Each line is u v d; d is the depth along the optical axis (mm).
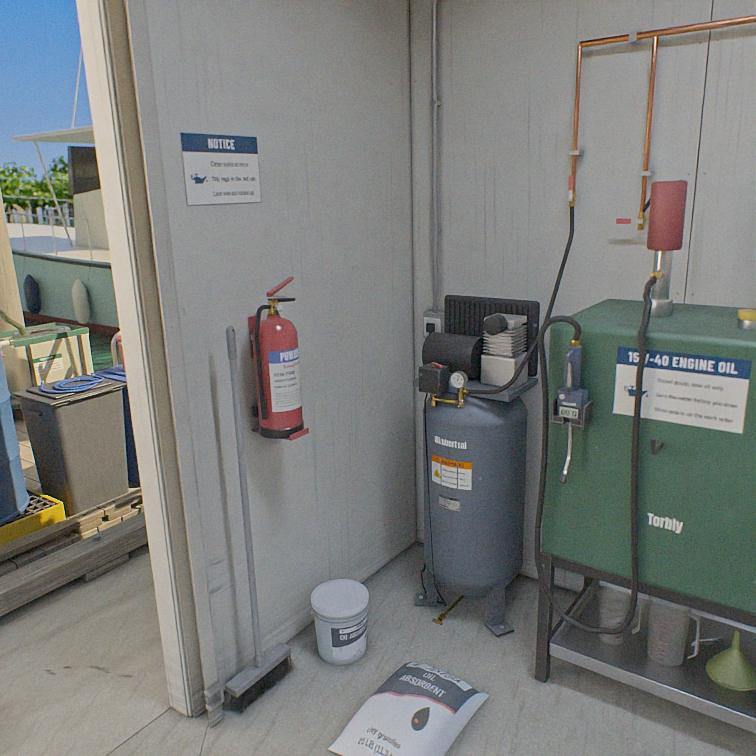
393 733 2061
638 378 1880
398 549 3214
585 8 2326
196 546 2055
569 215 2526
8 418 3362
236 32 2024
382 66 2615
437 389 2450
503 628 2644
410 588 2954
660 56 2228
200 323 2063
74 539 3482
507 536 2573
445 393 2523
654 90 2262
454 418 2450
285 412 2191
